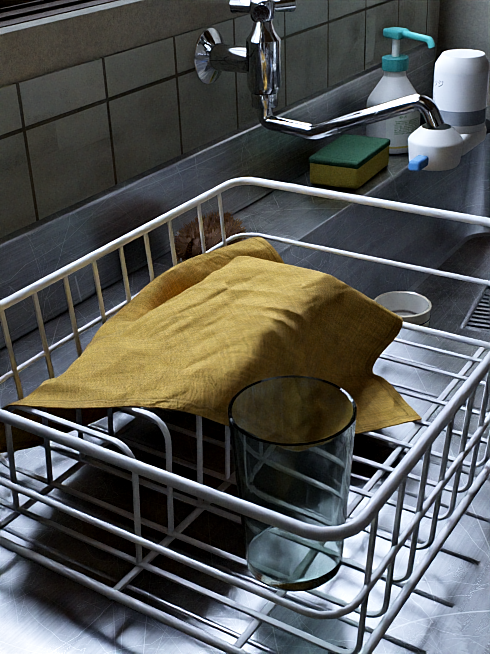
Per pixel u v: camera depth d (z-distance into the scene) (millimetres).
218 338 593
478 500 599
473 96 887
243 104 1057
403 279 1259
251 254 774
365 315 686
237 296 648
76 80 821
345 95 1238
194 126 986
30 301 816
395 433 669
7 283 787
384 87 1223
